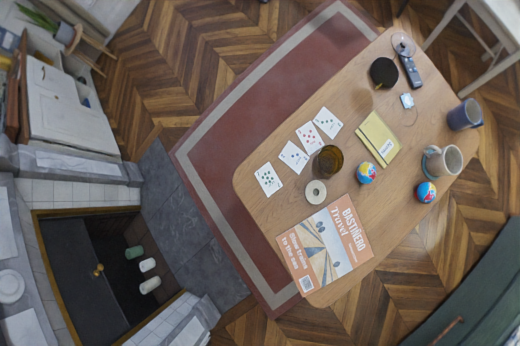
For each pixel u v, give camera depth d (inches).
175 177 47.04
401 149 20.32
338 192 22.28
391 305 34.68
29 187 21.22
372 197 21.26
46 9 30.86
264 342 41.41
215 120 44.37
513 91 25.22
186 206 46.20
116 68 54.35
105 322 25.22
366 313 36.02
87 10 42.46
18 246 15.33
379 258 20.92
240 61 43.30
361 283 36.55
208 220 44.52
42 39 36.81
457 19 29.15
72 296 22.63
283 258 23.78
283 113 40.64
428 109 19.23
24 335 11.47
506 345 13.65
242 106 42.83
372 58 21.02
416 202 19.80
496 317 17.24
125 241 50.76
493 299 19.68
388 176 20.77
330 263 22.18
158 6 50.70
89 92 52.49
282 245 23.60
